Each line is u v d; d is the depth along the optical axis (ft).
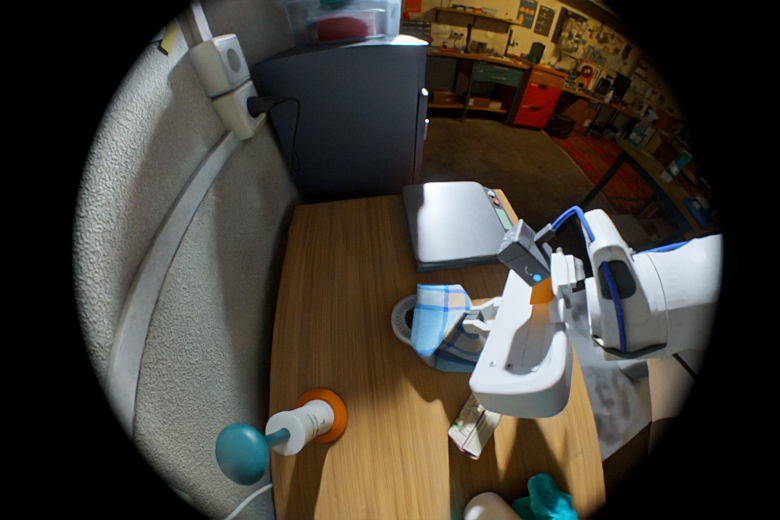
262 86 1.022
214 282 0.795
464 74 7.246
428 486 0.665
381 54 1.002
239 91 0.758
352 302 1.166
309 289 1.204
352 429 0.814
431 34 6.385
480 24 5.932
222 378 0.717
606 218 0.366
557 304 0.492
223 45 0.558
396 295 1.191
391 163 1.757
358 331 1.078
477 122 8.486
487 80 6.700
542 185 6.090
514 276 0.777
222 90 0.684
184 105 0.555
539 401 0.351
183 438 0.410
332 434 0.774
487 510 0.491
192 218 0.680
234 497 0.476
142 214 0.437
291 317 1.108
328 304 1.157
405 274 1.263
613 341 0.337
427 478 0.687
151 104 0.397
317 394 0.871
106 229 0.306
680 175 2.250
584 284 0.582
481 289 1.208
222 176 0.874
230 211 0.948
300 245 1.375
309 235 1.421
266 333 1.177
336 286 1.218
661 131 7.586
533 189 5.942
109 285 0.308
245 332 0.969
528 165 6.696
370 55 0.999
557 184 6.188
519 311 0.602
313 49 0.990
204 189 0.702
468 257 1.161
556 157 7.244
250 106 0.849
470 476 0.681
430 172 6.194
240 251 1.024
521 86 6.893
